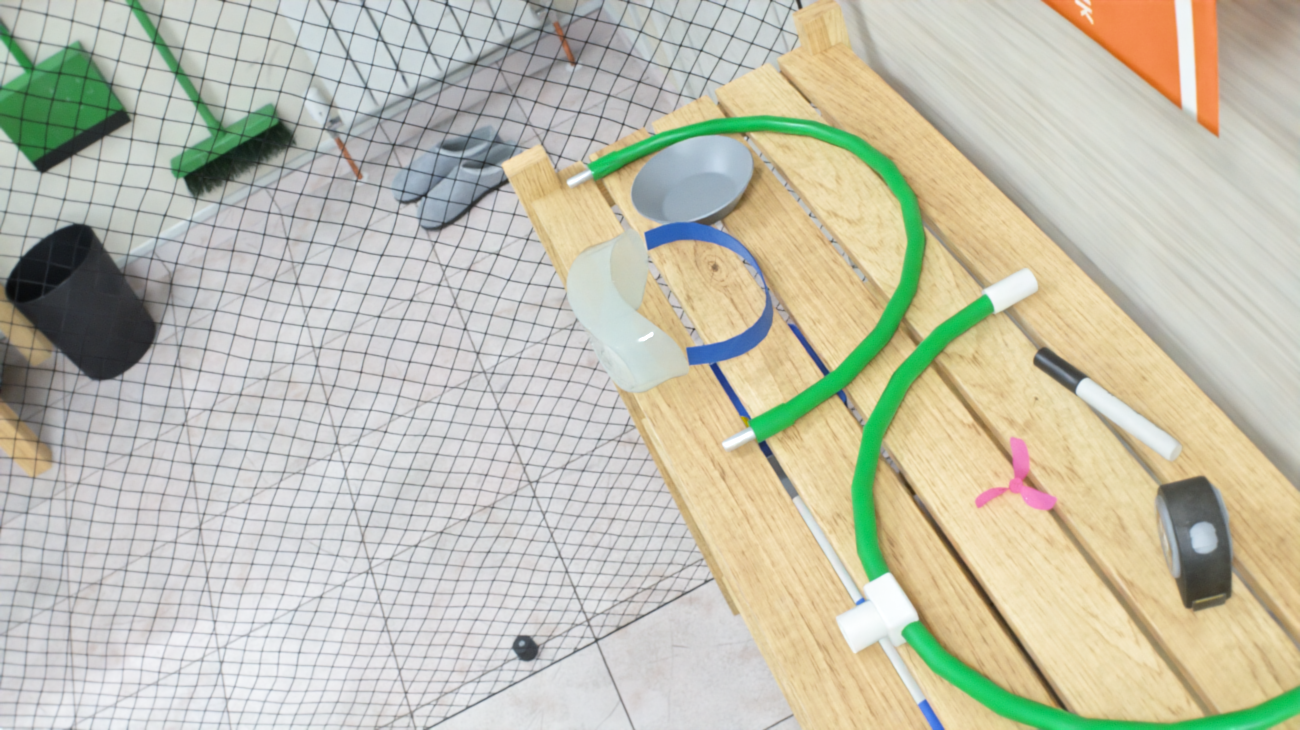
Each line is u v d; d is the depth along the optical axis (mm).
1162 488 785
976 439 931
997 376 962
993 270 1033
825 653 859
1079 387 913
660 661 1846
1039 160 1052
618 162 1275
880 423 947
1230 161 759
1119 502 856
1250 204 760
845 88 1253
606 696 1837
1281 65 656
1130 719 754
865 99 1232
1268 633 757
